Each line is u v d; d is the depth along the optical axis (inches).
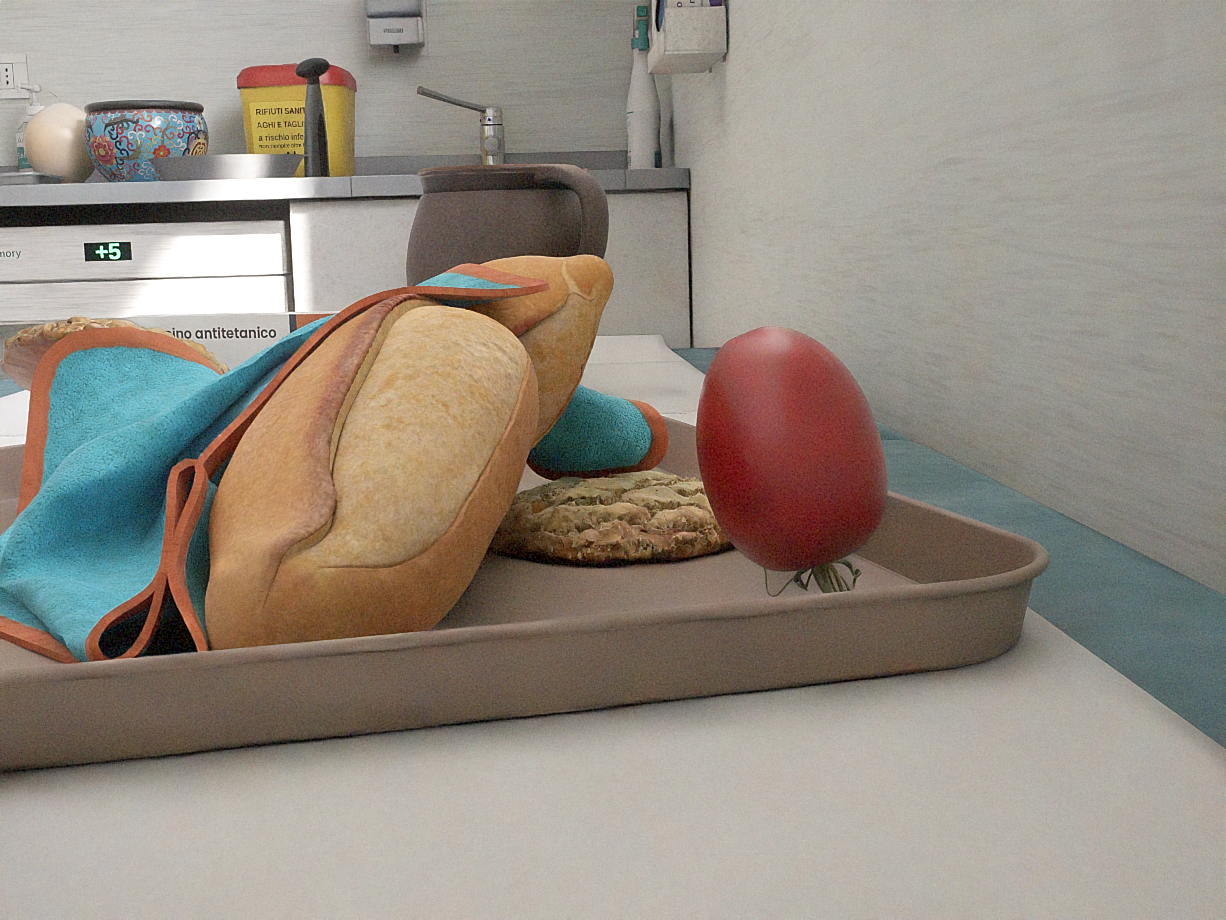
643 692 12.91
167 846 10.24
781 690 13.35
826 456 15.26
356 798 11.03
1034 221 31.06
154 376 21.44
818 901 9.12
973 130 34.97
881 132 43.74
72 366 21.40
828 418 15.31
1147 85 25.29
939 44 37.49
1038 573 13.93
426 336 14.89
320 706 12.16
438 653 12.28
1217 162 22.87
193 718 11.91
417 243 37.33
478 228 36.33
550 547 18.59
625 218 92.34
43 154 100.97
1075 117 28.59
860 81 46.15
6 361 22.63
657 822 10.42
